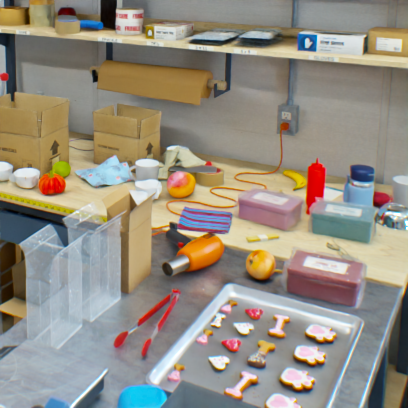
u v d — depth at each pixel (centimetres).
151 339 151.9
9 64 325.9
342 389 137.7
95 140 271.9
